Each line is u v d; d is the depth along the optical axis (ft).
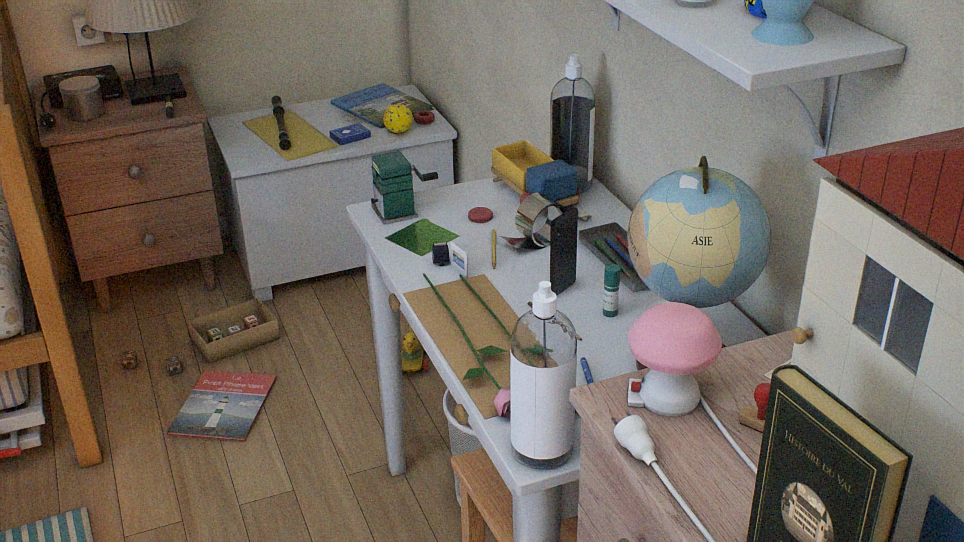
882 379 3.402
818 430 3.184
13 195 6.881
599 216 6.750
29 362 7.492
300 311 9.791
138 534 7.482
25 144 8.333
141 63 9.862
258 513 7.631
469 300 5.955
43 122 8.767
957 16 4.046
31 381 8.251
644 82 6.388
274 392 8.794
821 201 3.502
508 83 8.432
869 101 4.592
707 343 4.109
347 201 9.725
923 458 3.299
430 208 6.877
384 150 9.569
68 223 9.103
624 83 6.627
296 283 10.194
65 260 10.158
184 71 9.853
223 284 10.201
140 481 7.932
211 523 7.558
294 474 7.965
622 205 6.866
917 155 3.051
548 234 6.521
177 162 9.197
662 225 4.800
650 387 4.300
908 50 4.318
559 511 5.014
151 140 9.020
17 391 7.875
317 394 8.762
